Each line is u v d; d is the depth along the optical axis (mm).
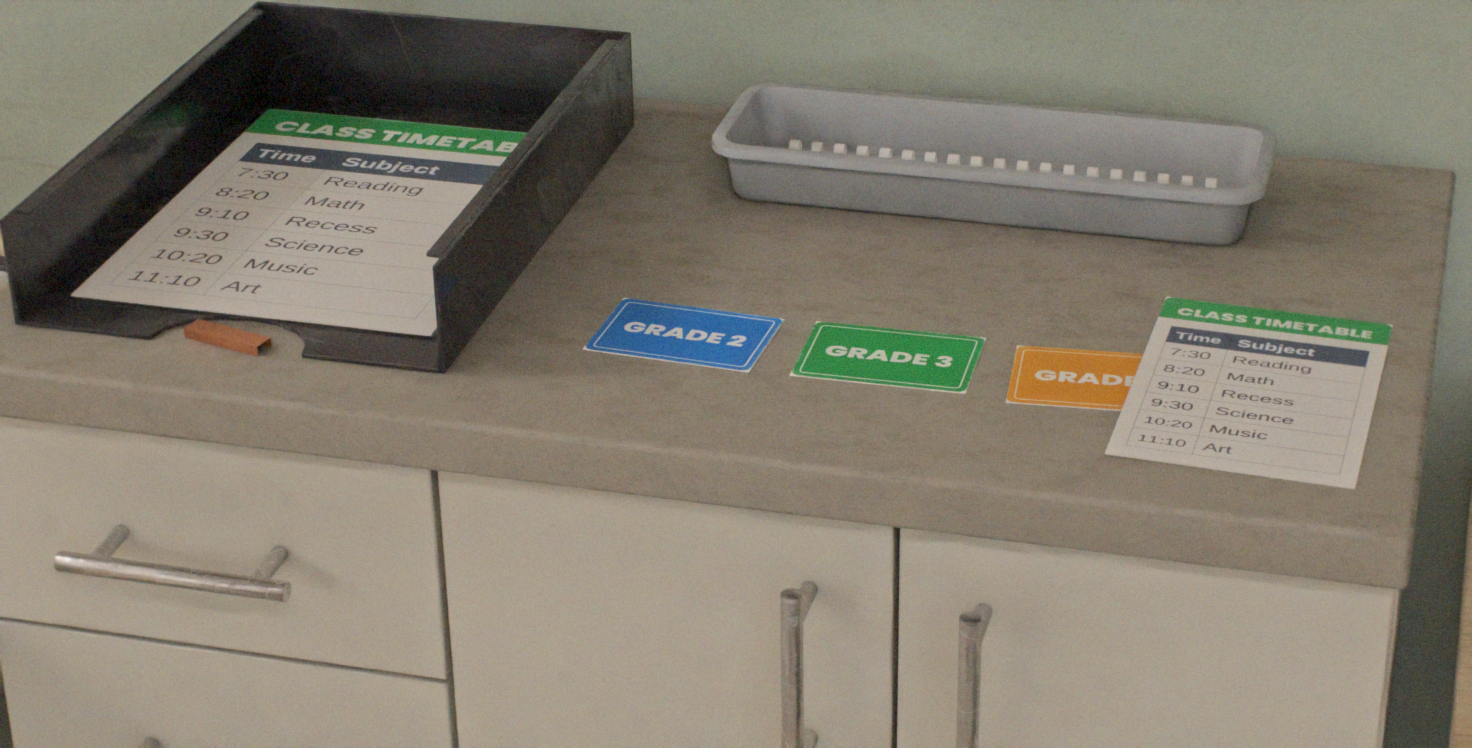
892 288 1613
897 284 1618
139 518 1592
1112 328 1565
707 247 1664
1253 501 1399
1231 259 1640
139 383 1526
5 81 2019
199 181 1744
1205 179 1725
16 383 1544
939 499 1426
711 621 1523
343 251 1653
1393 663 1783
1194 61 1781
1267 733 1465
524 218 1630
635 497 1498
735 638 1524
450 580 1556
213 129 1805
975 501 1421
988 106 1746
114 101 2004
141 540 1599
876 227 1685
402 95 1856
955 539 1459
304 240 1667
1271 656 1442
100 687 1659
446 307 1520
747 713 1546
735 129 1728
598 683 1562
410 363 1534
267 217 1696
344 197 1720
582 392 1509
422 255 1647
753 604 1511
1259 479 1418
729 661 1532
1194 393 1495
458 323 1541
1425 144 1768
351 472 1539
